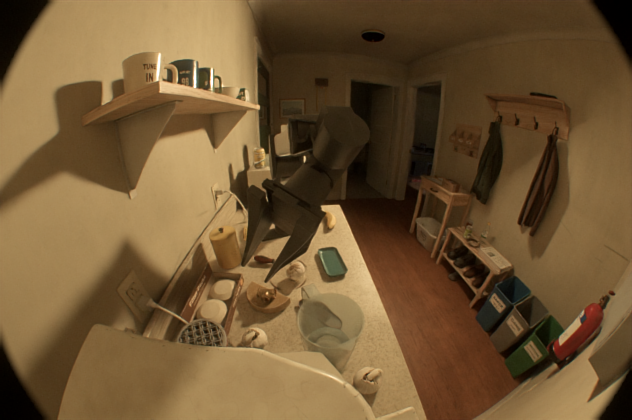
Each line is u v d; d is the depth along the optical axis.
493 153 1.250
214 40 0.596
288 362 0.110
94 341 0.074
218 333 0.268
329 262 0.663
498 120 1.159
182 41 0.387
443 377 0.856
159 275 0.400
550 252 0.801
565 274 0.636
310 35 1.695
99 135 0.202
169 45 0.335
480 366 0.840
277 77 2.455
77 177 0.163
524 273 1.034
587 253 0.469
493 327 1.059
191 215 0.604
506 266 1.083
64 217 0.137
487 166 1.313
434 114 4.732
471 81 1.398
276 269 0.241
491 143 1.253
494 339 0.958
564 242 0.680
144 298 0.305
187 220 0.576
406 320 1.328
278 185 0.210
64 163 0.130
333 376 0.102
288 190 0.209
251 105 0.667
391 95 2.866
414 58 2.103
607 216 0.318
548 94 0.629
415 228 2.593
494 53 0.977
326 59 2.393
